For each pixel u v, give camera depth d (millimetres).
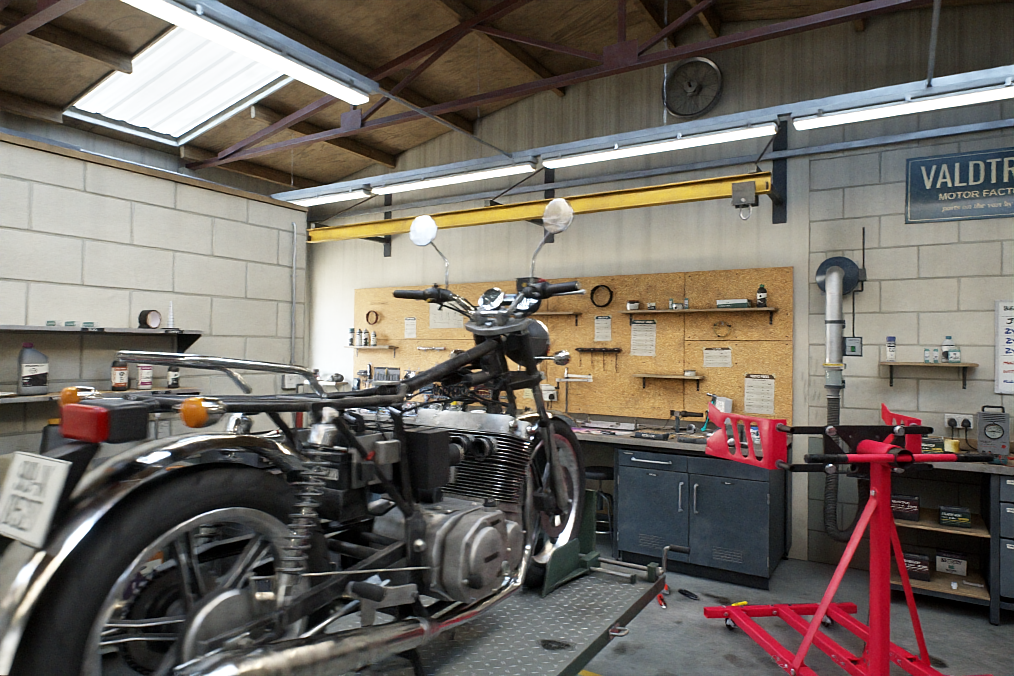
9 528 1030
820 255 4683
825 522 4209
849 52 4607
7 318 2815
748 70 4971
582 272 5683
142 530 1133
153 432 3322
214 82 5186
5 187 2808
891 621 3653
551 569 2394
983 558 4092
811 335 4705
